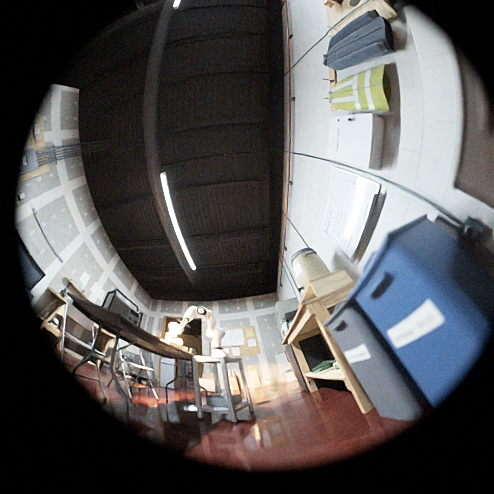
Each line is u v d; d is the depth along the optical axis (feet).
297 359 3.603
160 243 12.363
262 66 7.100
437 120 0.660
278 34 3.956
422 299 0.473
